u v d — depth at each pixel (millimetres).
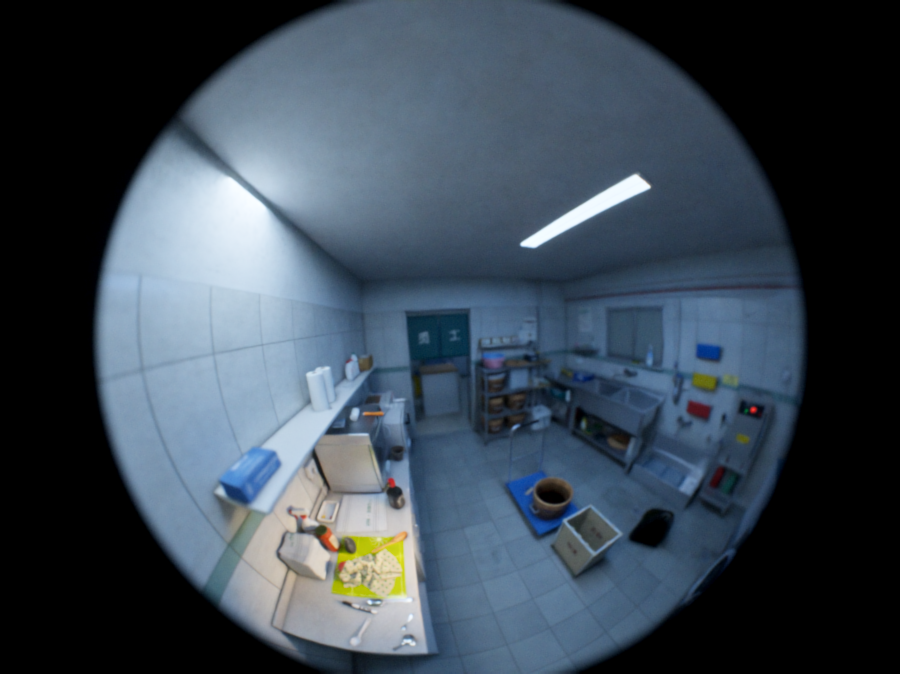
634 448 1472
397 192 820
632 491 1230
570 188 738
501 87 261
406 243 1529
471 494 1820
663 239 977
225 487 235
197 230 239
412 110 352
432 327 3021
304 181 561
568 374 3165
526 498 1540
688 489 753
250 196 451
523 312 3246
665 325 1546
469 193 877
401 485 1104
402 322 2875
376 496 978
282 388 797
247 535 241
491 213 1094
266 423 616
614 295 2283
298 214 790
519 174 696
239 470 308
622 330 2272
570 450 2308
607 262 1925
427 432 3263
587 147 435
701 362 1063
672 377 1446
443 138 493
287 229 814
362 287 2717
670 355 1487
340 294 1831
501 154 575
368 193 785
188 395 242
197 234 245
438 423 3582
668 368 1511
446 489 1921
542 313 3241
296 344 987
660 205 602
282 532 421
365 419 1148
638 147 318
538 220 1148
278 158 372
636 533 669
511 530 1272
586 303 2903
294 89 141
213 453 281
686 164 235
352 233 1196
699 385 1030
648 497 1038
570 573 668
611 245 1392
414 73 212
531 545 1059
